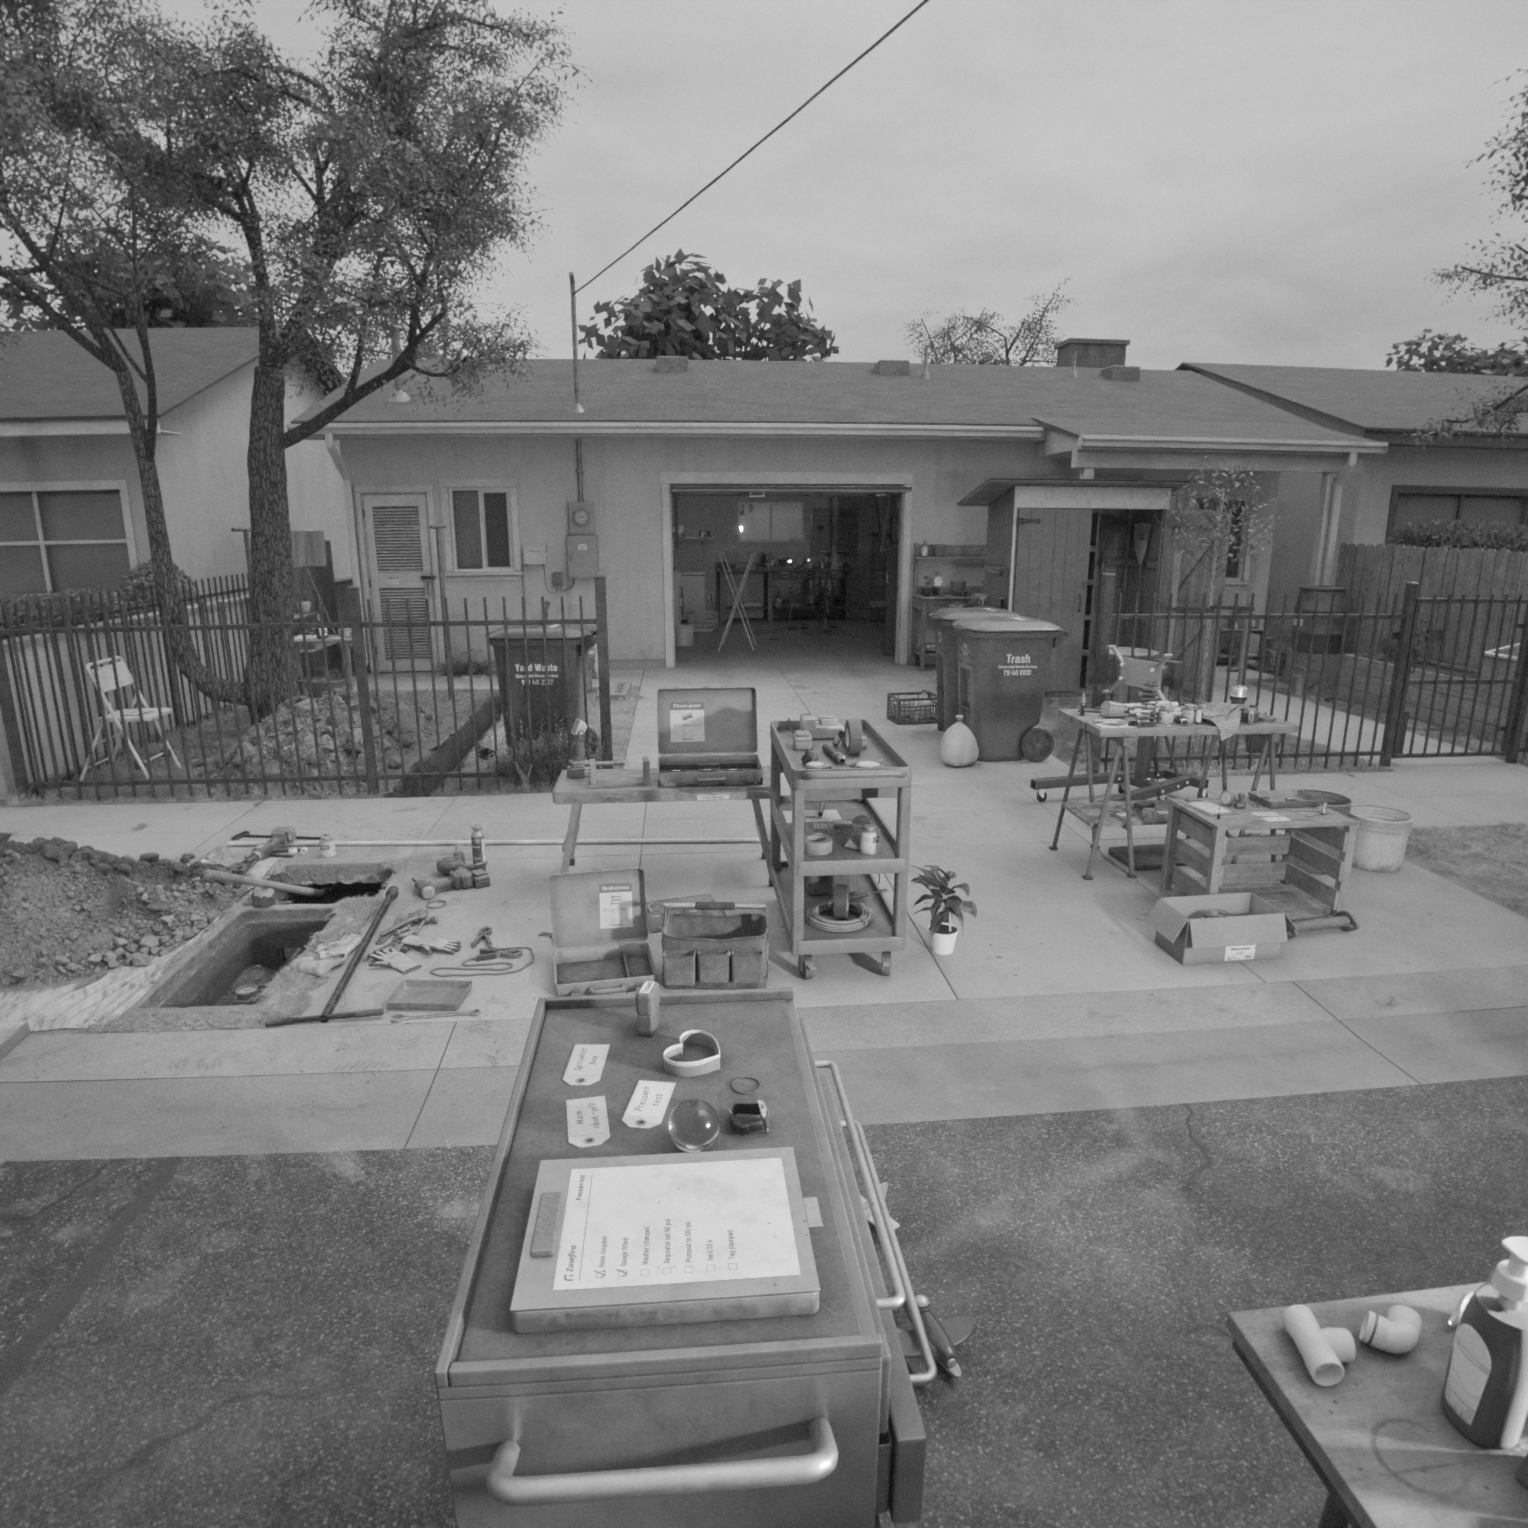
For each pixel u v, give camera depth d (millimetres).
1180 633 9167
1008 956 3859
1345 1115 2813
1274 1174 2560
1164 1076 3038
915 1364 1960
